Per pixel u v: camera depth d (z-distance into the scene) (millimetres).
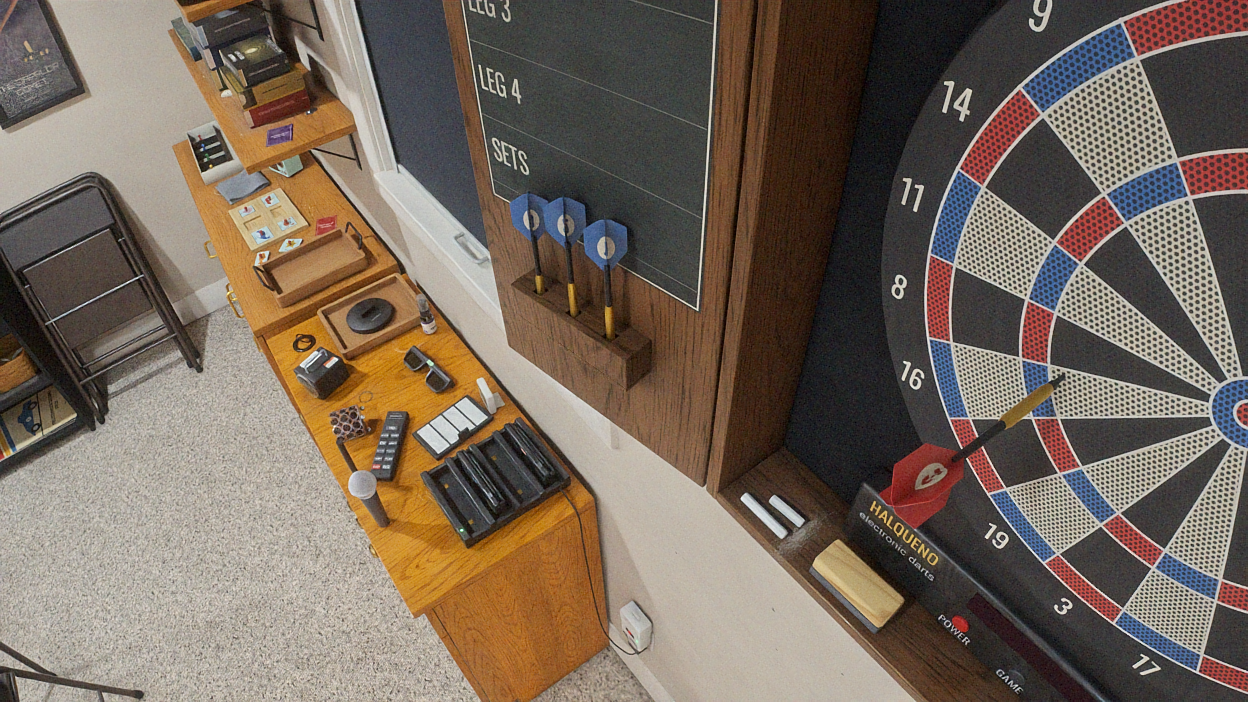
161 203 2559
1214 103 236
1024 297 364
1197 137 249
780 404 640
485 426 1464
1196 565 331
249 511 2253
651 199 500
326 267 1839
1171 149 261
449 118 1164
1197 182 257
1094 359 342
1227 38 220
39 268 2245
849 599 573
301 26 1651
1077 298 336
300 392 1548
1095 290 325
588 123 501
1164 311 296
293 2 1612
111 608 2000
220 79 1721
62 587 2045
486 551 1266
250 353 2770
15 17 1843
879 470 580
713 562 1036
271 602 2026
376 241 1923
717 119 414
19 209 2185
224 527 2210
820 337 581
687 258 509
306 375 1496
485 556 1259
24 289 2247
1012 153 331
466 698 1826
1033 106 309
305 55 1757
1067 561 415
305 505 2266
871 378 551
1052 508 409
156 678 1848
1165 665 373
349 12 1309
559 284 661
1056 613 442
